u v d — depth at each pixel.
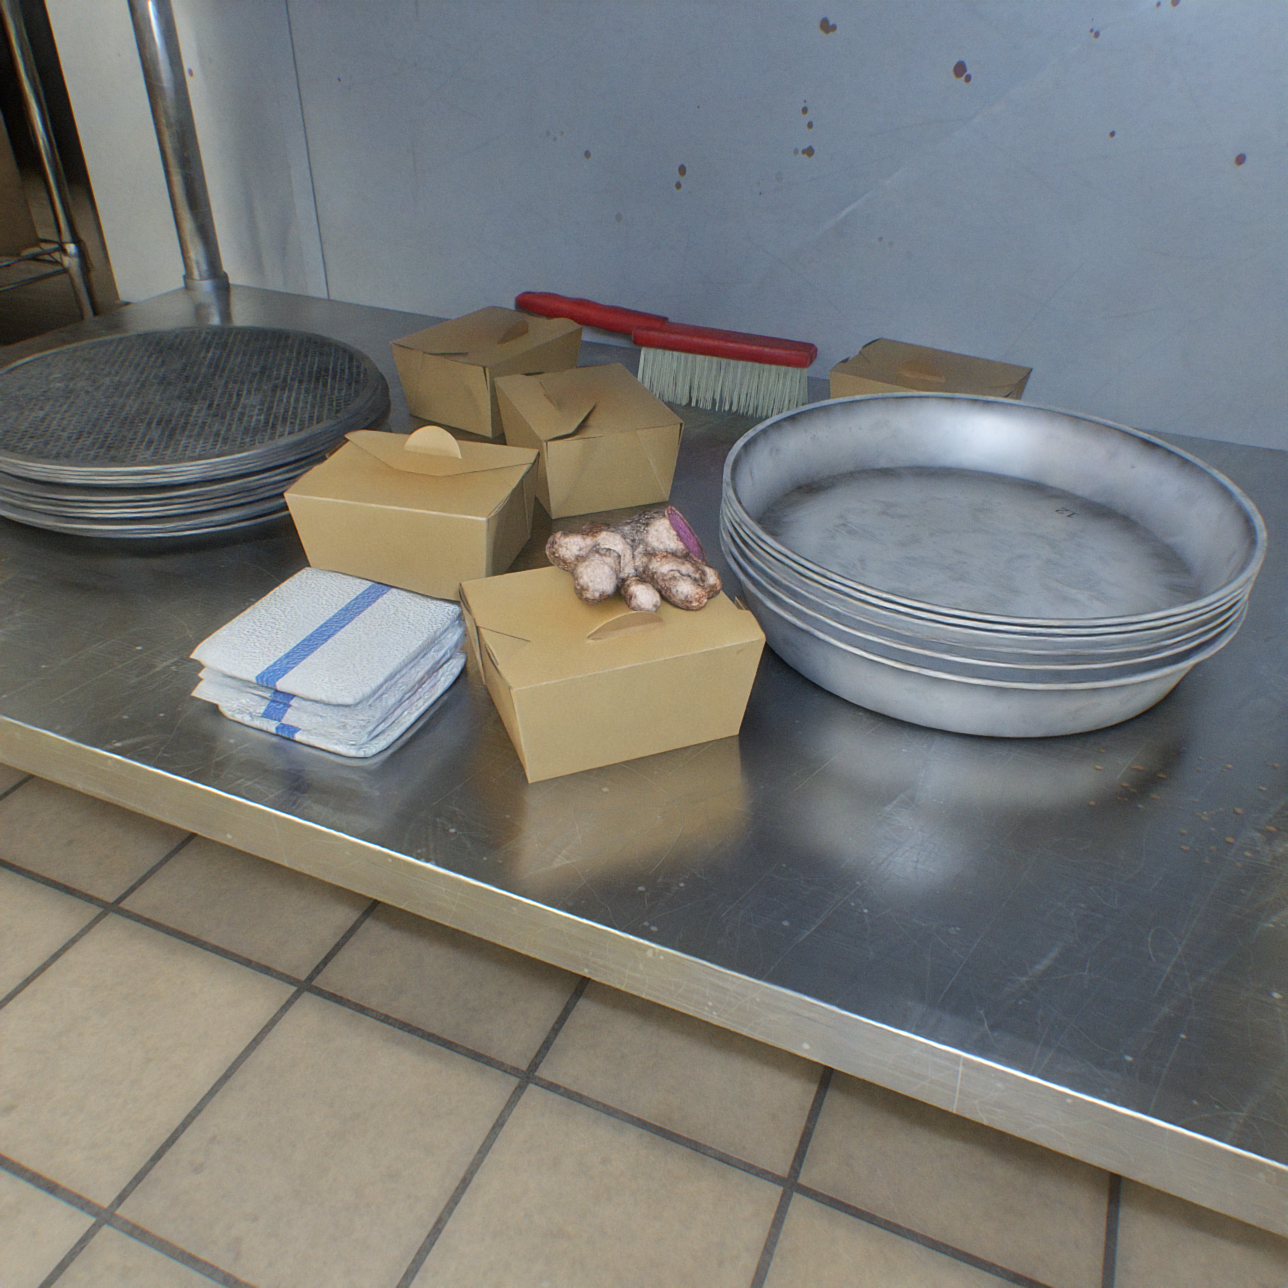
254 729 0.576
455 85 1.087
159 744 0.565
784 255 1.040
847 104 0.953
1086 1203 0.577
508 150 1.098
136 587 0.695
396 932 0.721
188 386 0.845
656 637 0.538
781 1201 0.574
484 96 1.080
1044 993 0.443
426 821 0.520
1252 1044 0.425
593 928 0.470
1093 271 0.942
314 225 1.232
